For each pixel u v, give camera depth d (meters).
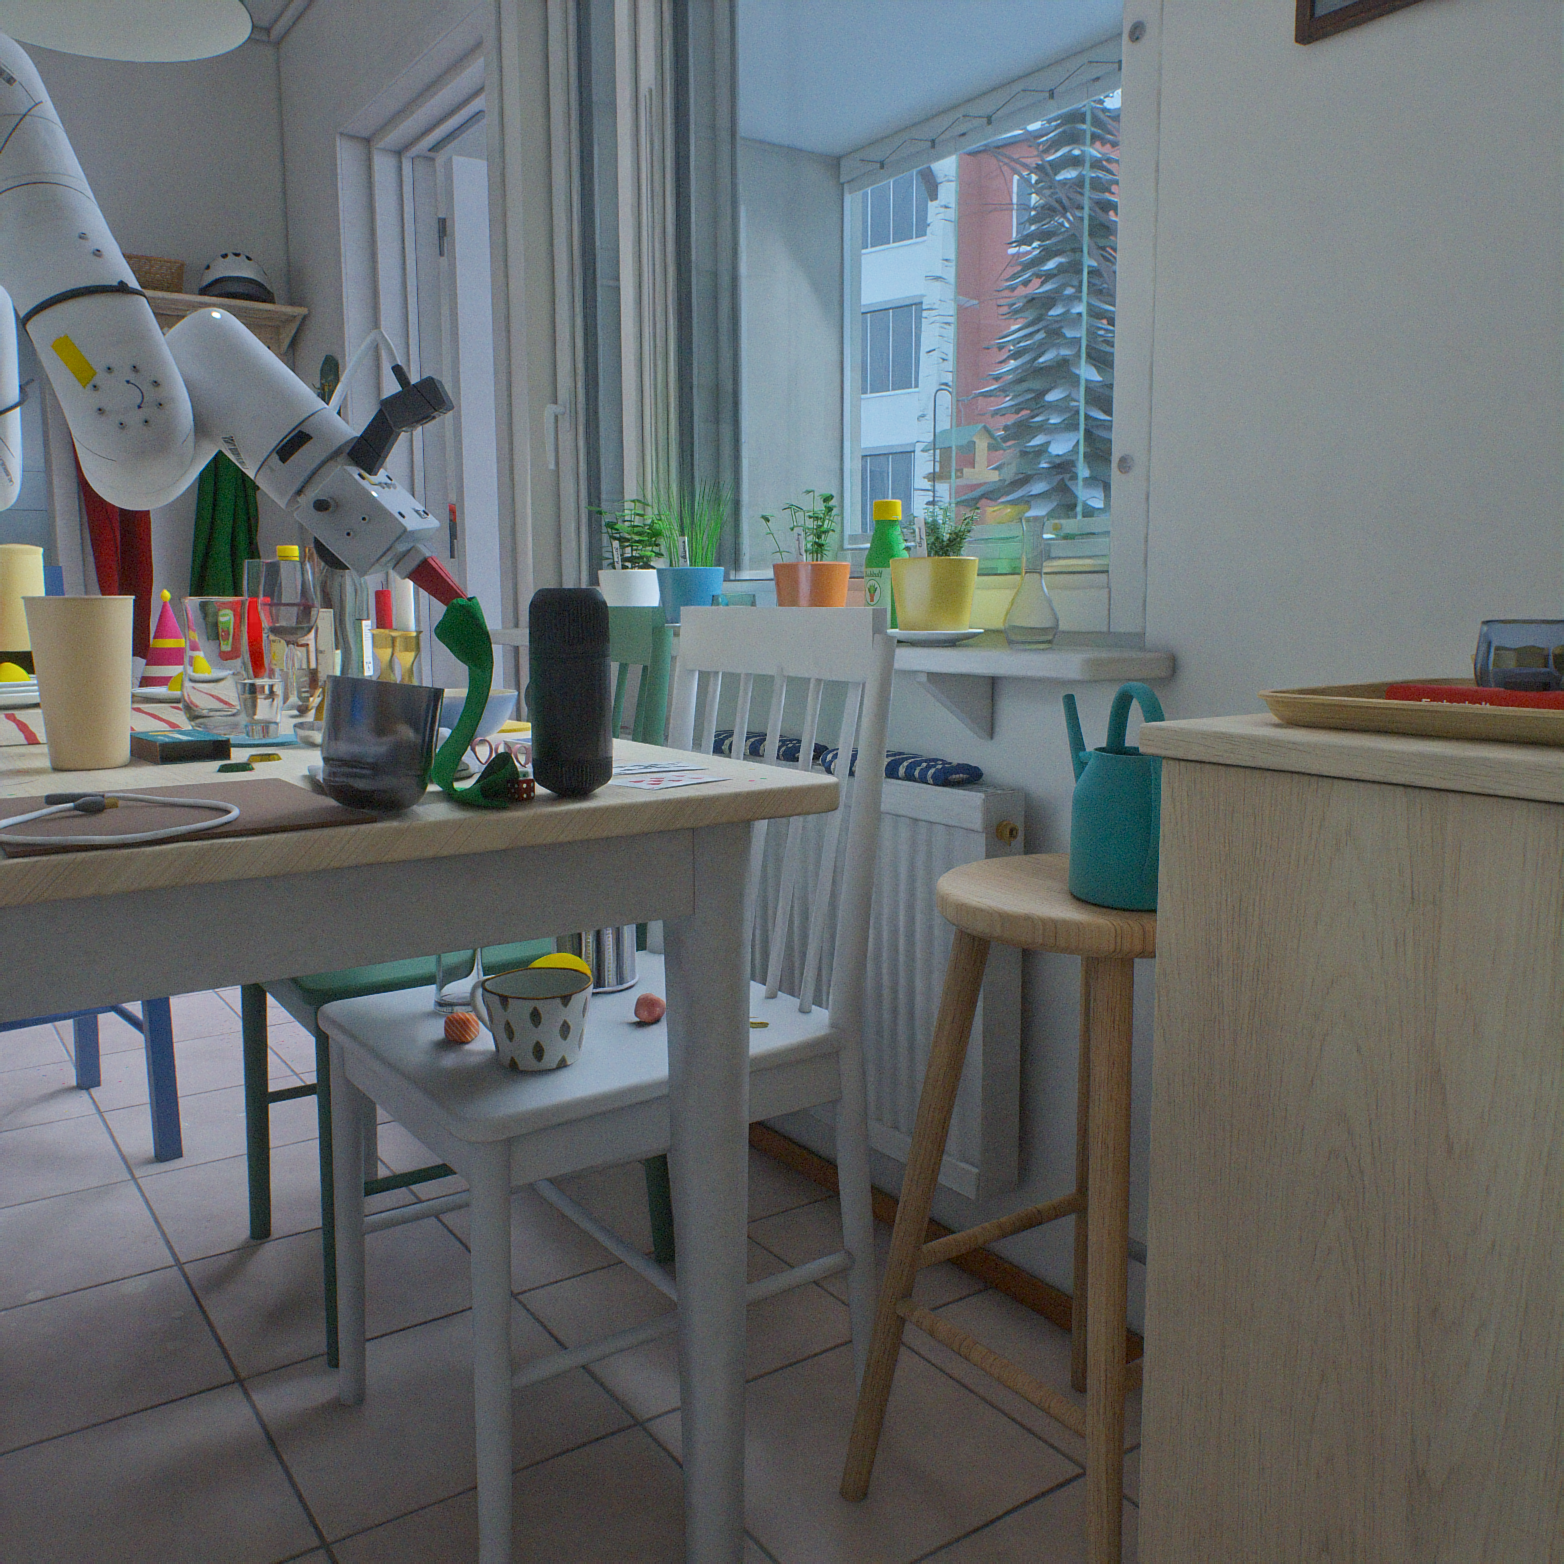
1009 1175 1.682
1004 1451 1.439
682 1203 1.196
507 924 1.037
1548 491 1.140
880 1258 1.860
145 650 3.864
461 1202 1.575
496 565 3.819
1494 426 1.173
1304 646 1.341
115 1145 2.263
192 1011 2.993
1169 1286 0.994
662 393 2.414
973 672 1.537
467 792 0.985
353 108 3.429
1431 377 1.215
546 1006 1.252
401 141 3.536
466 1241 1.916
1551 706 0.850
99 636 1.197
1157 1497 1.019
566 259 2.671
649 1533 1.315
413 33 3.068
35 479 5.672
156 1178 2.129
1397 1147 0.836
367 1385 1.565
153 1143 2.211
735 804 1.065
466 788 0.993
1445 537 1.216
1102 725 1.564
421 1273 1.825
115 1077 2.580
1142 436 1.542
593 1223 1.509
